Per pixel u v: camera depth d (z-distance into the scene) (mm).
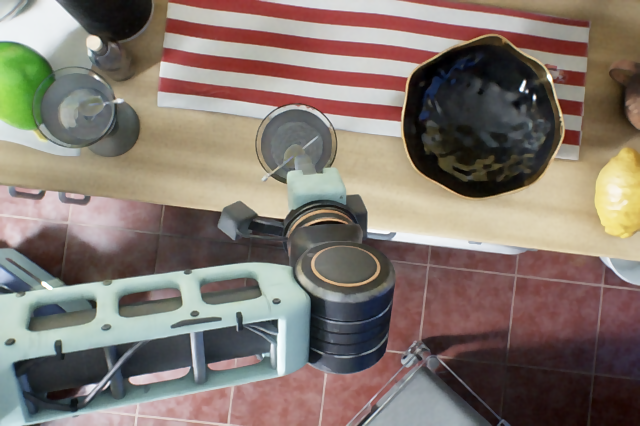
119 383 379
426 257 1672
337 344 411
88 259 1636
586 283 1689
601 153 781
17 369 347
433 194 771
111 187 755
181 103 756
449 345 1667
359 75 769
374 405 1524
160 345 379
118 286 393
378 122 768
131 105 759
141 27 752
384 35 772
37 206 1635
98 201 1642
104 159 756
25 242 1630
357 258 422
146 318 367
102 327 356
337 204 506
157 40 763
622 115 784
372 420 1440
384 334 427
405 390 1430
